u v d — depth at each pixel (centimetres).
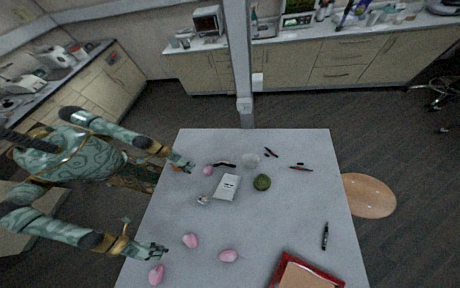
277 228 64.6
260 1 165.3
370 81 184.4
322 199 68.2
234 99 230.9
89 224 156.7
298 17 148.1
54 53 170.9
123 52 234.9
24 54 181.0
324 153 80.1
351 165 149.8
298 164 77.9
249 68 57.1
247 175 79.8
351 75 179.4
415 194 128.4
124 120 242.8
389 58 156.9
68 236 39.4
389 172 141.0
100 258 137.6
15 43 170.2
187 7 176.8
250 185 76.6
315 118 188.2
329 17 162.5
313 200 68.5
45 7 191.4
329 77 184.8
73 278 132.0
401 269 105.3
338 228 61.4
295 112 198.4
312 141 85.1
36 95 151.3
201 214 72.4
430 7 136.7
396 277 103.6
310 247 59.4
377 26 138.0
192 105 238.0
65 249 146.5
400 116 171.8
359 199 89.6
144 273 62.9
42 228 37.9
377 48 149.2
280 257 58.3
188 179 83.7
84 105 186.8
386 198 87.7
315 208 66.6
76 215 164.4
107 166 68.3
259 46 158.6
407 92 189.0
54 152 56.9
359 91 201.9
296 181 74.3
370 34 138.8
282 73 186.1
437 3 134.2
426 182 132.1
